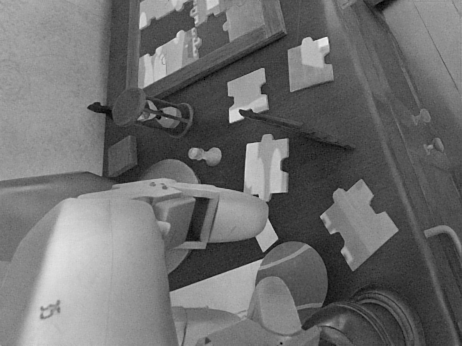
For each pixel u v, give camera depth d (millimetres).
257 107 467
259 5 524
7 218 302
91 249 96
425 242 339
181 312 173
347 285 345
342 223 365
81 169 559
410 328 295
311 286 312
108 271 91
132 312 85
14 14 575
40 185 334
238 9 540
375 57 687
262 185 420
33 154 509
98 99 640
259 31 503
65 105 582
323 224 377
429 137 869
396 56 1104
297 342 119
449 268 456
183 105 519
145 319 86
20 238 309
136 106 437
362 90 417
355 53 446
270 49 500
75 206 115
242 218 183
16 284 88
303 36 484
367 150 387
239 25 526
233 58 513
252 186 426
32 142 515
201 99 520
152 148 524
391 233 343
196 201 184
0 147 479
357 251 349
